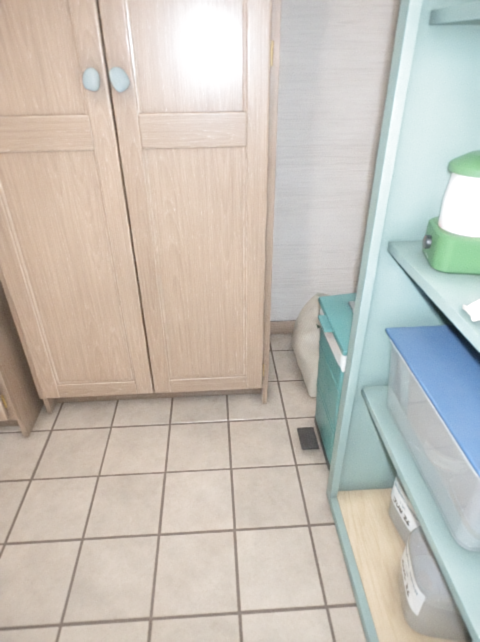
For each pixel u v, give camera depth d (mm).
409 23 607
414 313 883
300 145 1577
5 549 1134
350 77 1471
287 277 1855
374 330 900
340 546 1130
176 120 1043
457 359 766
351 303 1222
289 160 1602
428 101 677
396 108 663
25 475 1333
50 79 991
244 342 1401
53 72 984
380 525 1085
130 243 1200
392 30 1407
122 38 951
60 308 1301
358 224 1748
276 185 1648
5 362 1326
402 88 649
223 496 1261
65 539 1157
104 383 1451
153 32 955
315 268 1840
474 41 638
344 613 995
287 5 1357
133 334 1355
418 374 732
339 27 1395
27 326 1318
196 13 942
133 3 926
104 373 1438
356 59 1444
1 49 956
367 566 999
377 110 1530
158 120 1041
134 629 973
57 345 1370
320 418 1404
